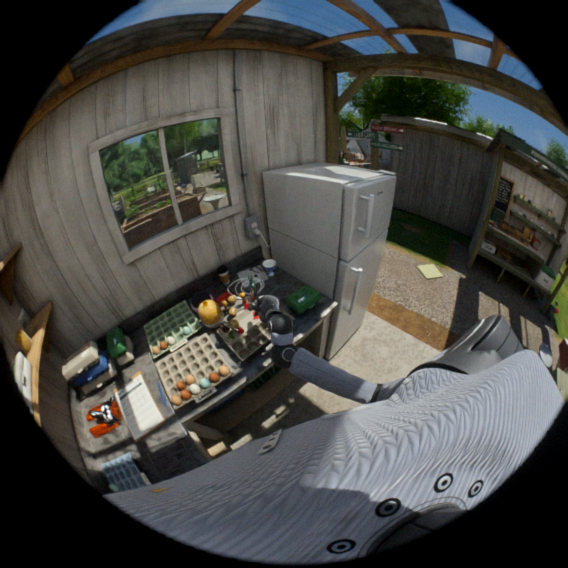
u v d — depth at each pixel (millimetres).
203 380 567
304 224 981
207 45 401
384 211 1010
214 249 1037
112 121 357
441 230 3566
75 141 257
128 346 633
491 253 2054
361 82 845
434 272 2374
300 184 871
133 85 324
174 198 753
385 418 90
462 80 547
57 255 354
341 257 899
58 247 352
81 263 475
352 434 80
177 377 603
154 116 492
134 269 715
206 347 736
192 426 561
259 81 723
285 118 968
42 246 267
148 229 1081
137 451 270
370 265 1179
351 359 1520
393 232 3453
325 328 1061
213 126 38820
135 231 1007
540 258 1146
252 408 978
